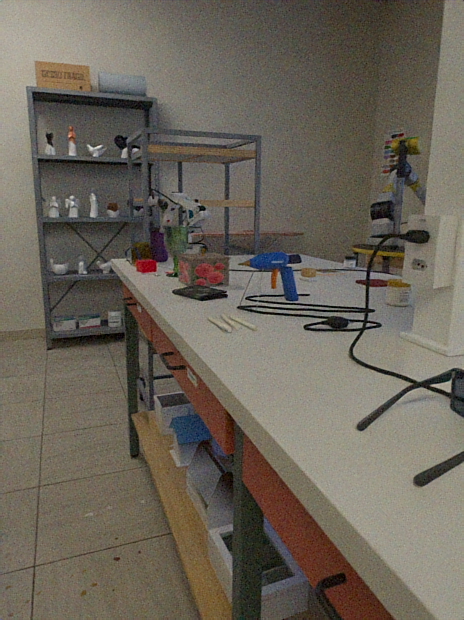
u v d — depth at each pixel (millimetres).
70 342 3788
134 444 2098
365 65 4434
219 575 1154
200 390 880
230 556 1126
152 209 4008
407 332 862
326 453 466
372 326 928
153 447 1779
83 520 1693
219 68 3959
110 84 3436
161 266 1726
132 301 1665
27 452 2142
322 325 949
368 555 345
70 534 1622
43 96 3490
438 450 474
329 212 4630
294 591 1050
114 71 3678
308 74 4251
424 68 3958
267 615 1033
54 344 3730
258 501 636
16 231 3670
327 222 4645
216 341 831
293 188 4436
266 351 780
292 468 457
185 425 1659
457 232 745
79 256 3624
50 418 2475
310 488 424
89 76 3328
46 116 3577
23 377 3037
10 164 3559
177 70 3843
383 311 1078
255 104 4135
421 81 4000
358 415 550
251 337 859
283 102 4223
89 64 3606
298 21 4116
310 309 1073
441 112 759
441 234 732
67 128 3645
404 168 2425
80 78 3312
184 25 3789
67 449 2171
